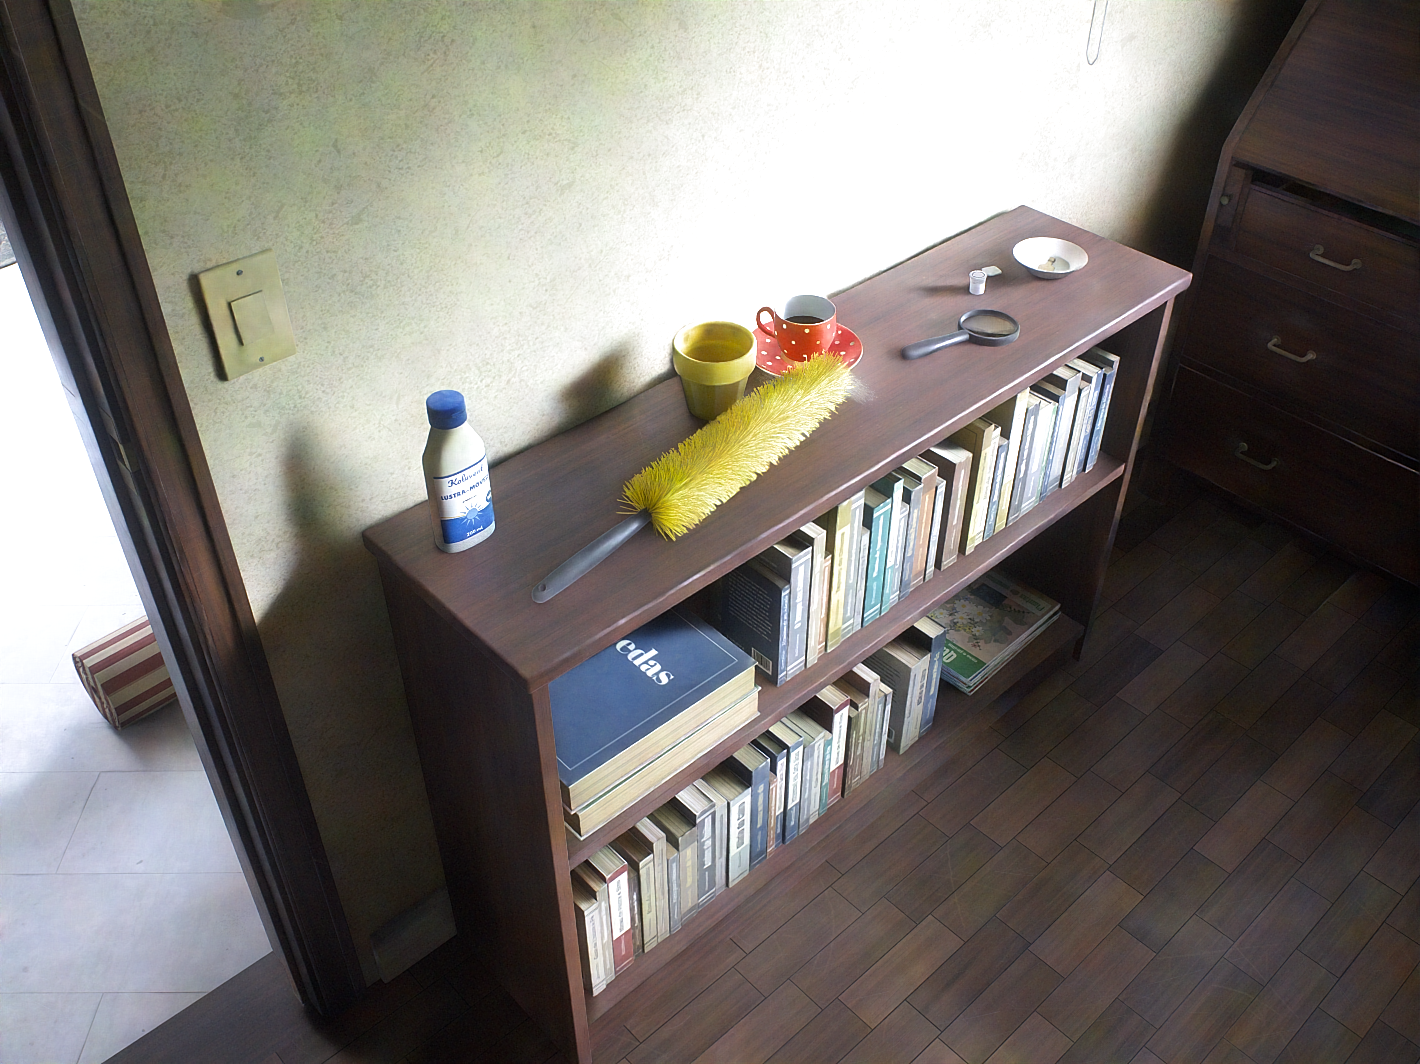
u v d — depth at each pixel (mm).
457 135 1347
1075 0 1995
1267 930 2010
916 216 1974
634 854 1758
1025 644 2356
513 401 1580
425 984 1939
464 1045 1865
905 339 1806
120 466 1293
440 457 1376
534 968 1773
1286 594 2601
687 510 1489
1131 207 2434
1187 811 2187
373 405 1437
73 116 1068
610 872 1713
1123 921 2023
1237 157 2342
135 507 1328
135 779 2235
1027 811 2187
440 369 1478
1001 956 1976
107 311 1166
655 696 1624
